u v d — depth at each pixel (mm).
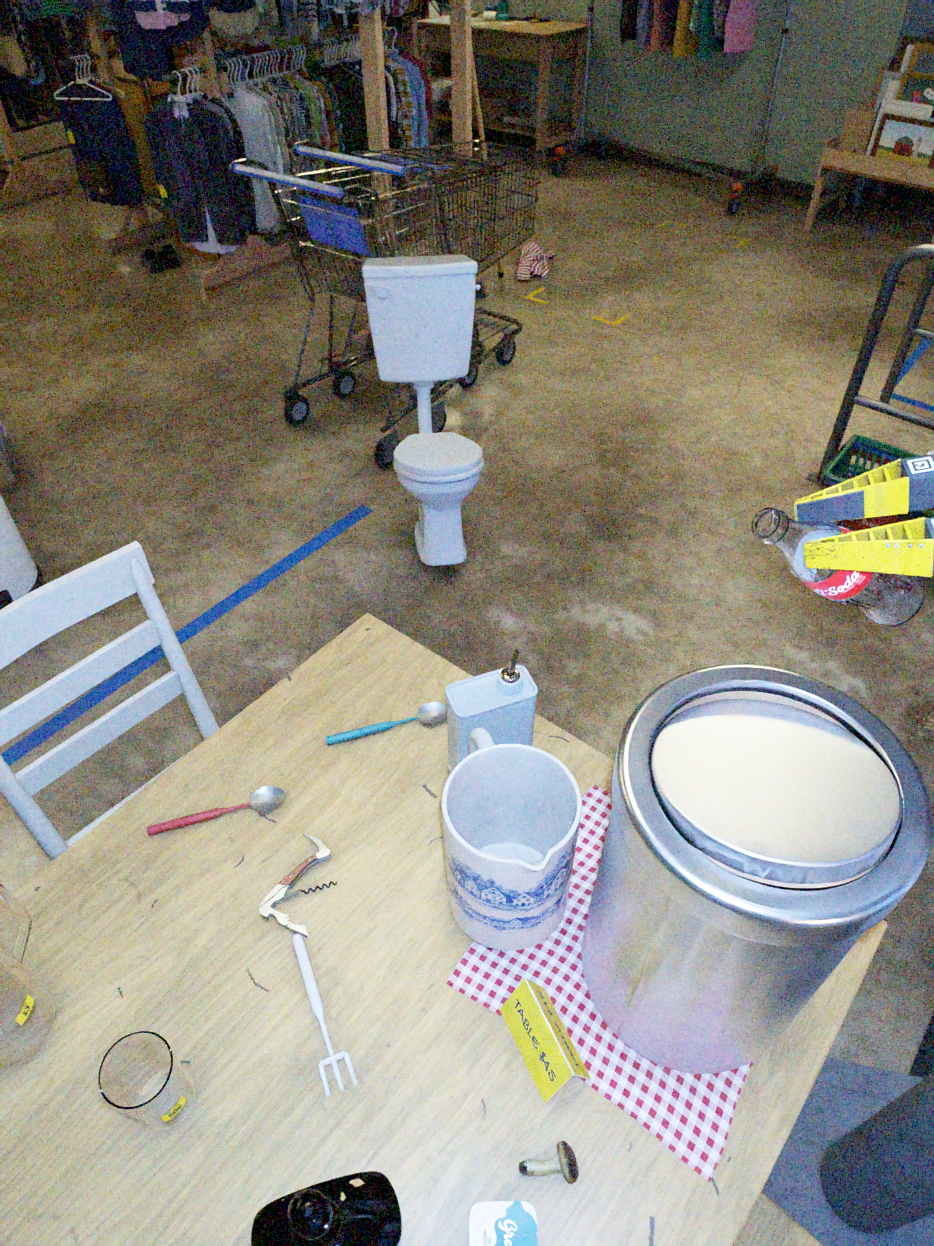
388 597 2507
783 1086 842
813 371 3530
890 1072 1498
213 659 2329
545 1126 821
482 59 6177
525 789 955
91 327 3969
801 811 624
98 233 4987
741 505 2823
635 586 2528
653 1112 827
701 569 2582
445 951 957
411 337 2506
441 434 2548
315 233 2710
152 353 3740
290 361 3647
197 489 2938
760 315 3950
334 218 2582
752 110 5175
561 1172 777
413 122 4661
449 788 871
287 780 1135
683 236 4756
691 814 622
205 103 3713
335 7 2846
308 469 3017
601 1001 878
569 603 2476
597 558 2626
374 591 2527
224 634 2401
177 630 2416
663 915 665
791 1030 883
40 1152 802
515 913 878
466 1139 813
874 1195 1207
